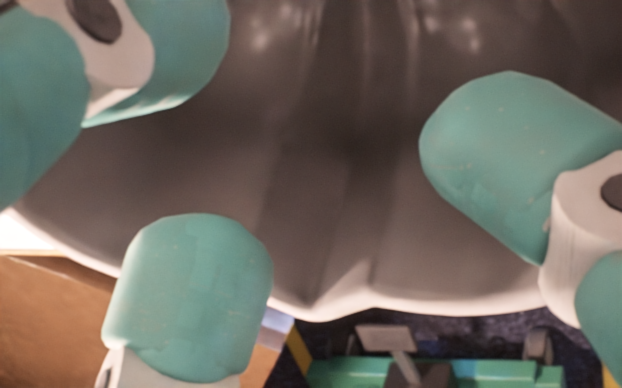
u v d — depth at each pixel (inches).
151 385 3.71
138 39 2.59
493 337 71.15
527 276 8.08
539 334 67.05
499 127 3.27
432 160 3.49
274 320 49.65
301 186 9.66
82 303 49.83
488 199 3.28
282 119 10.20
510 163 3.19
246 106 10.50
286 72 10.46
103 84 2.33
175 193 9.73
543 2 9.29
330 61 10.40
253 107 10.47
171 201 9.66
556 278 3.13
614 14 8.95
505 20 9.74
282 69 10.50
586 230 2.85
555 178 3.08
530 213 3.13
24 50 2.05
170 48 2.75
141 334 3.79
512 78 3.43
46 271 48.32
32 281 49.52
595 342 2.85
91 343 53.10
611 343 2.73
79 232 9.14
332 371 70.23
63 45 2.19
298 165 9.80
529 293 7.97
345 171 10.01
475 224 8.81
